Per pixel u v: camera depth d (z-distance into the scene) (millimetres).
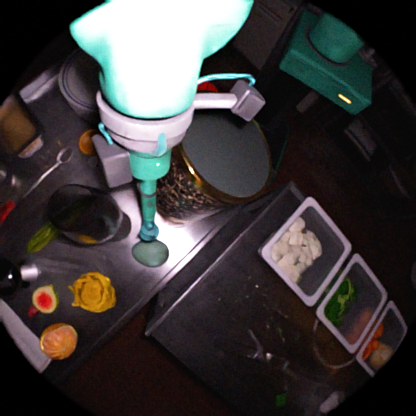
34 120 376
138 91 102
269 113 1133
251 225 474
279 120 1152
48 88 454
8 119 395
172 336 421
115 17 71
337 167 1668
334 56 505
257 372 444
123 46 83
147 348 1160
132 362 1128
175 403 1133
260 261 488
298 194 523
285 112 1079
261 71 919
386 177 1435
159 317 410
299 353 472
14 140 393
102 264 424
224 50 1624
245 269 477
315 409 456
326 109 1322
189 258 435
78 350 384
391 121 1210
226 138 307
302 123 1662
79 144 409
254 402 430
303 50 510
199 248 442
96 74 430
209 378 421
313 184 1584
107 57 91
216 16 86
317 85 568
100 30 77
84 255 419
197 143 272
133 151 159
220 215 495
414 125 1316
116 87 102
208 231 483
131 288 429
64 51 1335
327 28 454
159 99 110
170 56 92
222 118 313
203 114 292
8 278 367
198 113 287
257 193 317
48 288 367
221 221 464
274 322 472
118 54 87
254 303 469
